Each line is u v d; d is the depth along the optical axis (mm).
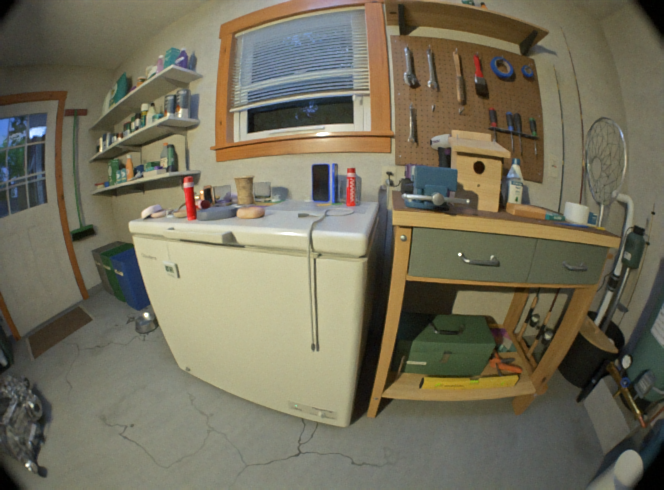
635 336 351
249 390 802
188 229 608
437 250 511
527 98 662
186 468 463
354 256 514
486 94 701
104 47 826
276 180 1167
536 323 785
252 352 700
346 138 996
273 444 660
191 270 662
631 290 478
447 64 742
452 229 488
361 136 976
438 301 1124
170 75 924
